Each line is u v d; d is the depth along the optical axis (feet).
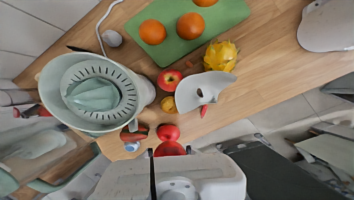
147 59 1.068
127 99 0.660
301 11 0.874
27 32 0.888
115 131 1.336
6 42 0.877
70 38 1.068
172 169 0.513
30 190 2.500
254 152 3.325
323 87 3.494
